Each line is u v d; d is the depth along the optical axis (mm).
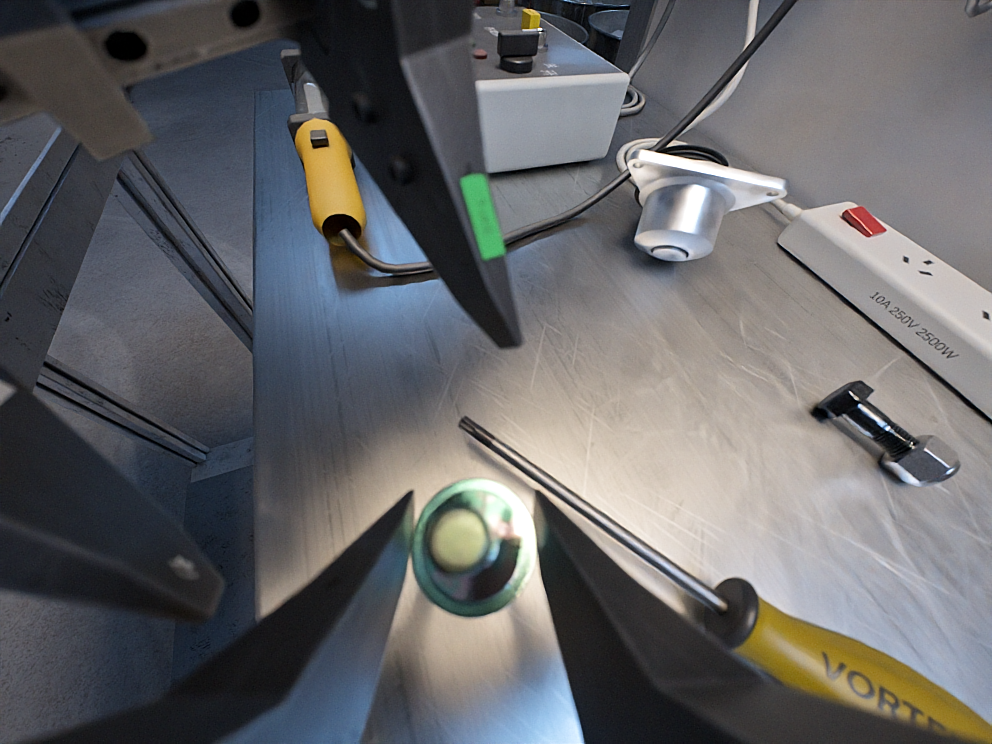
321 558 139
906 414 196
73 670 717
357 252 221
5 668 710
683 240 217
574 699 70
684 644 51
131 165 356
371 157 87
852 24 263
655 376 199
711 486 166
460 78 64
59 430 61
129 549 51
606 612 57
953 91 227
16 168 236
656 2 408
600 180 318
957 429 192
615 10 1756
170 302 1286
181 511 901
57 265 240
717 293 242
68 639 744
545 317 219
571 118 287
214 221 1562
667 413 186
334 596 58
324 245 244
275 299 213
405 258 242
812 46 288
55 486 50
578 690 68
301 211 264
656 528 153
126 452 975
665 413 186
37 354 210
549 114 278
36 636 743
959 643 136
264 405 174
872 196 279
